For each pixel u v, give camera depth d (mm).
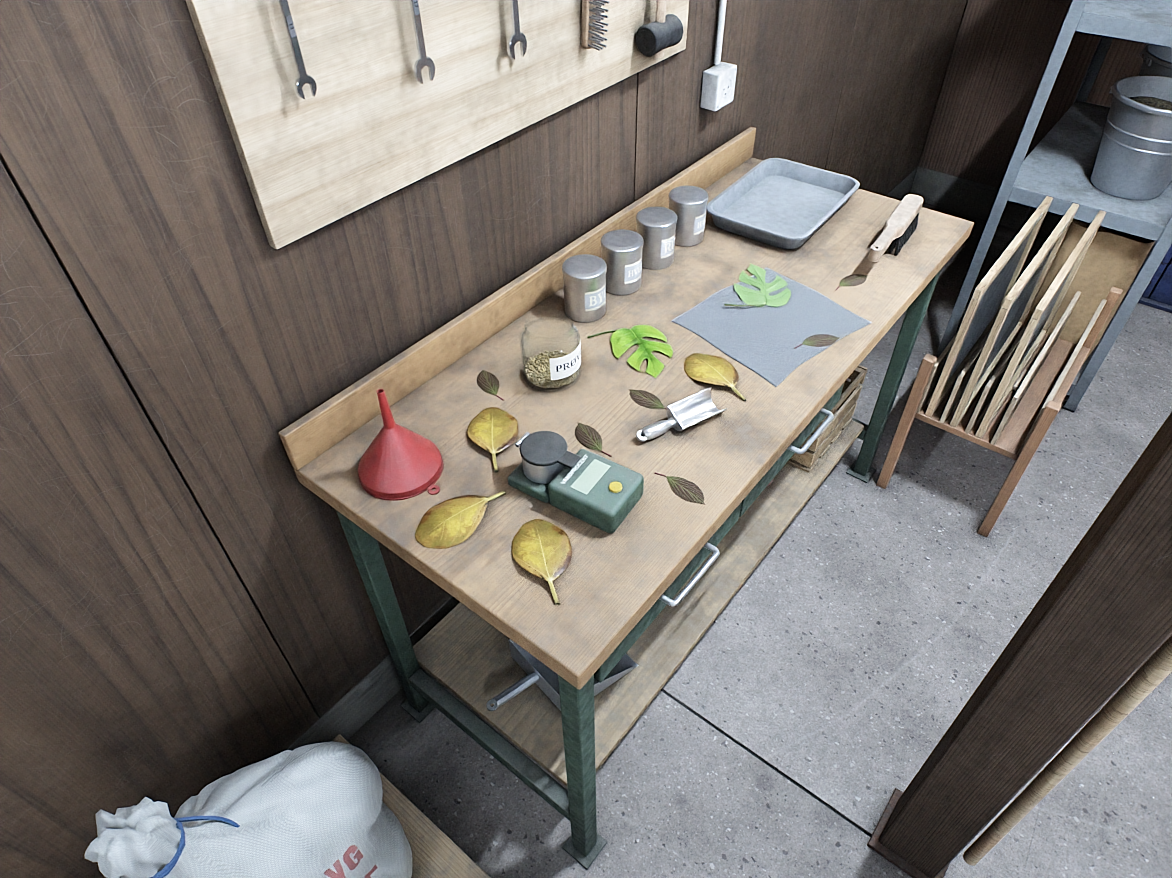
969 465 2426
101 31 820
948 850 1473
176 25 874
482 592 1090
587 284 1489
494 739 1635
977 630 2003
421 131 1190
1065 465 2419
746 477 1240
